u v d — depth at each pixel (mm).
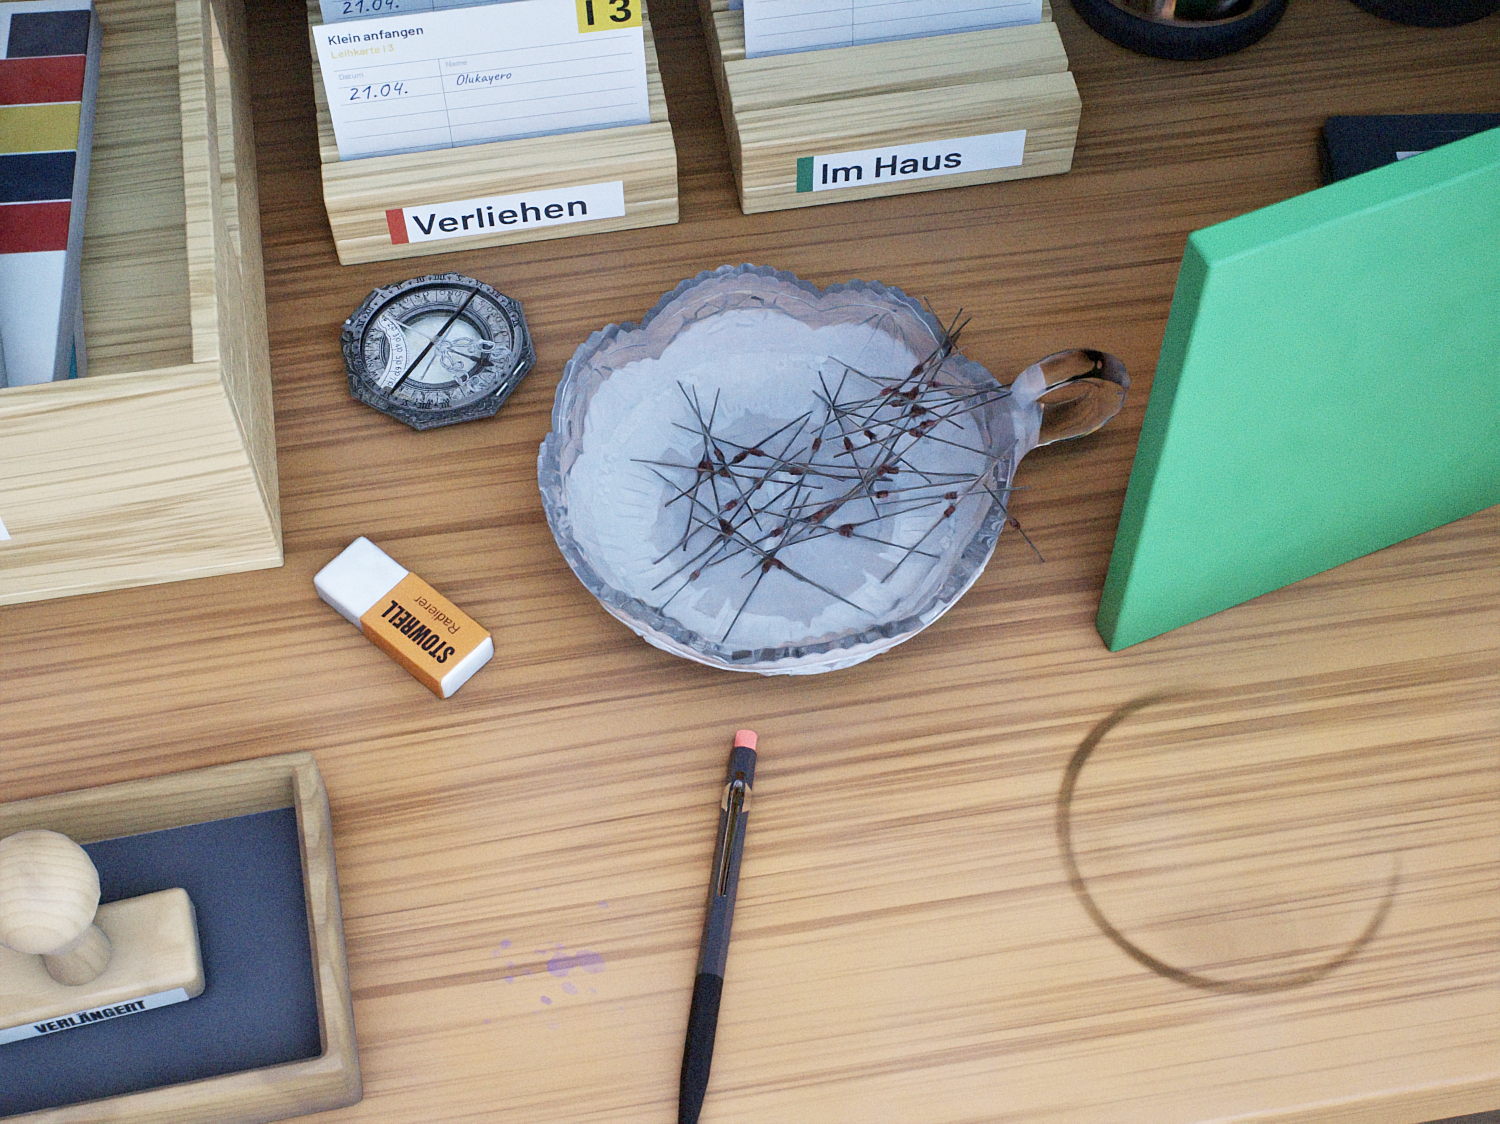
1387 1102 649
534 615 724
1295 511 687
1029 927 669
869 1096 642
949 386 728
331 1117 639
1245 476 654
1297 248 565
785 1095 642
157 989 635
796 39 802
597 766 696
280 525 738
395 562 721
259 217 806
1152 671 714
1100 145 828
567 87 772
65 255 748
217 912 663
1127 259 801
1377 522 718
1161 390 608
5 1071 638
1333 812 689
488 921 669
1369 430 663
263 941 658
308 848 651
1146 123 834
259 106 836
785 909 672
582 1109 640
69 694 708
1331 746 701
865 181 805
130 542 707
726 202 813
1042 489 750
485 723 704
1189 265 566
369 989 658
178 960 638
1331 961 664
